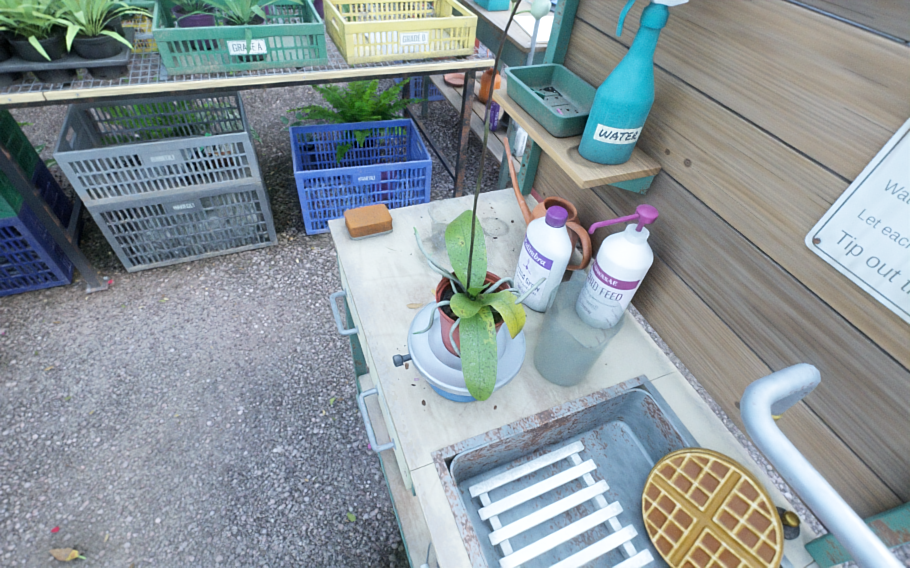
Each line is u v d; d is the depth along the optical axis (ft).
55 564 3.830
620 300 2.527
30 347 5.223
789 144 1.774
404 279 2.883
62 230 5.217
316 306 5.999
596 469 2.448
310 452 4.663
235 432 4.741
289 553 4.030
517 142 7.260
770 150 1.820
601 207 2.875
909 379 1.558
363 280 2.847
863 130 1.522
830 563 1.873
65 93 4.209
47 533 3.973
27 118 8.541
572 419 2.384
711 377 2.358
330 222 3.207
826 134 1.625
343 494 4.410
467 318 1.884
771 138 1.807
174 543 4.008
